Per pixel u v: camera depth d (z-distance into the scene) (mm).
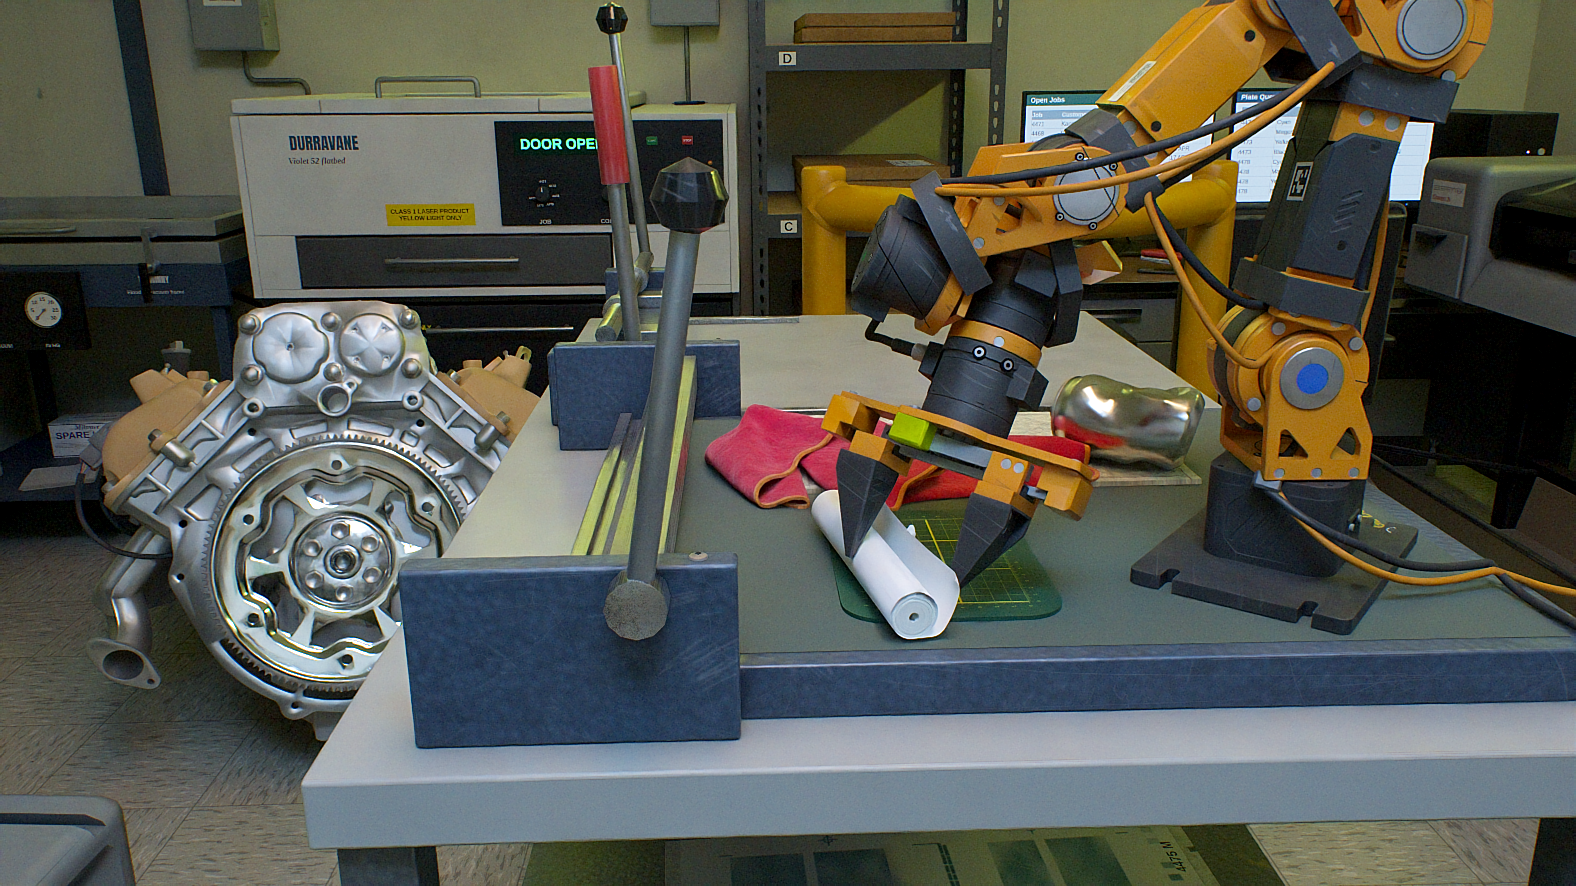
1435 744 636
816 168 2156
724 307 2896
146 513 2063
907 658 662
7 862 1091
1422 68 663
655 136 2753
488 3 3457
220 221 2966
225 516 2048
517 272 2831
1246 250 2436
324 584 2096
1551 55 3512
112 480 2059
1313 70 704
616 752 633
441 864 2003
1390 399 3887
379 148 2746
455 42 3484
